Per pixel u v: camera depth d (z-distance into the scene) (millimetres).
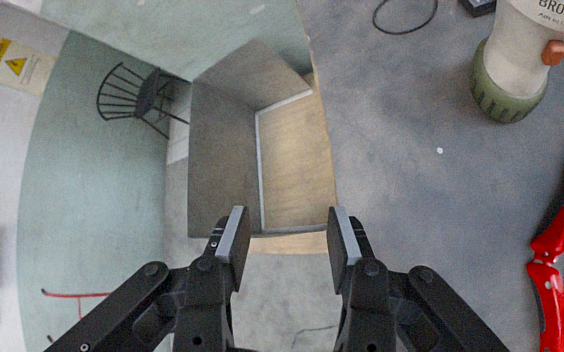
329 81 260
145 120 1977
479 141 146
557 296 54
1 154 1050
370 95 225
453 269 143
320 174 671
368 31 234
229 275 81
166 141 2302
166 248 1988
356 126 230
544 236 83
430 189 172
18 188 1128
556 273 62
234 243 86
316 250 631
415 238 172
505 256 113
